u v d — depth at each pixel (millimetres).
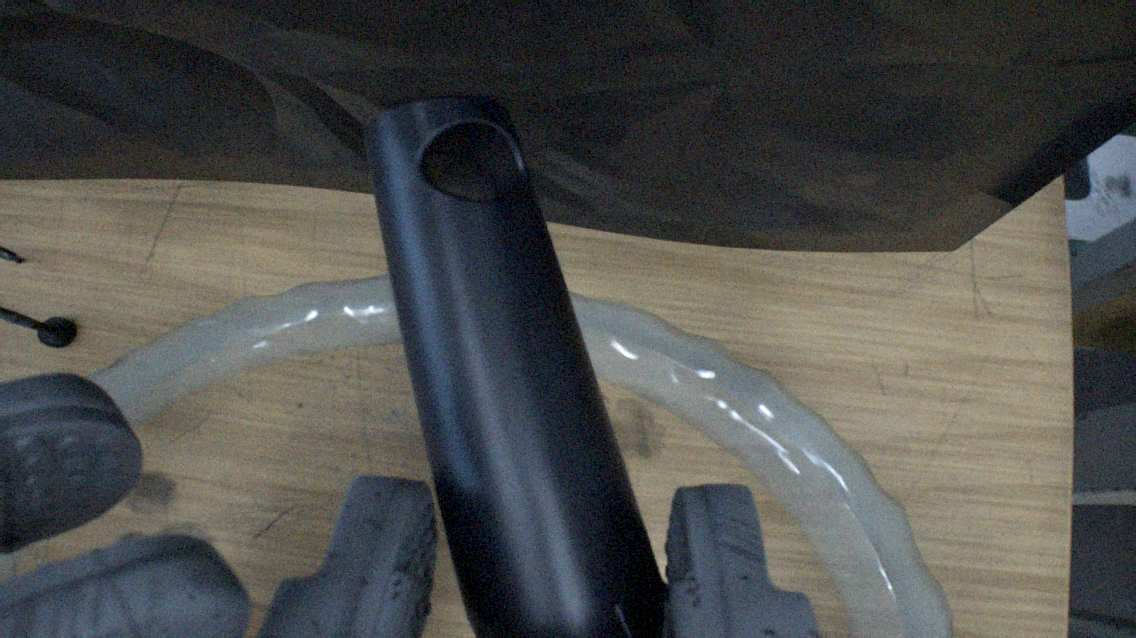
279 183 249
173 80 184
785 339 333
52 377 86
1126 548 942
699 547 104
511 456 112
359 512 109
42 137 222
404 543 107
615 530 113
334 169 231
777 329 335
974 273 341
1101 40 120
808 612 92
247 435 327
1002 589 292
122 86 189
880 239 223
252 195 369
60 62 178
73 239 365
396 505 111
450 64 159
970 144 160
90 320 349
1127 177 1072
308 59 166
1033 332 330
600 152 187
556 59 150
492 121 130
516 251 122
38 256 363
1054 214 350
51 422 81
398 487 116
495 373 115
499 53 151
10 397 81
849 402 322
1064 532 298
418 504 116
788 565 300
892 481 310
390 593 96
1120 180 1070
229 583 75
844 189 188
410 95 176
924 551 299
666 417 324
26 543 92
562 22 137
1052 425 315
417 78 167
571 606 107
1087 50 123
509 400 114
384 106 184
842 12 120
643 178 197
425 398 120
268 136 212
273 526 313
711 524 108
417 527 114
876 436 317
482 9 137
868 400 322
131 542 72
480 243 121
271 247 359
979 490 307
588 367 125
